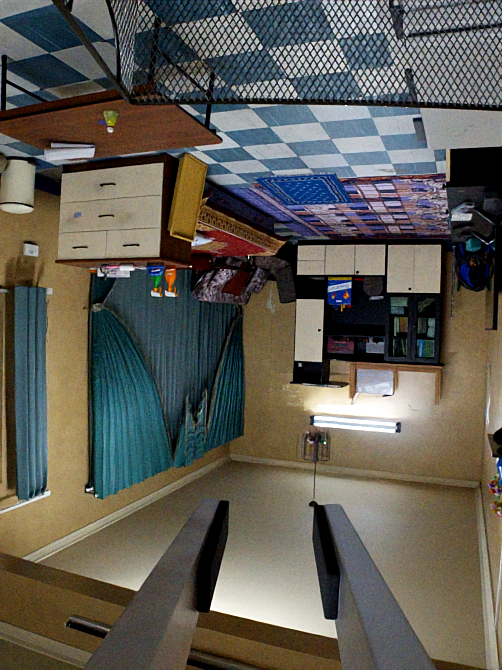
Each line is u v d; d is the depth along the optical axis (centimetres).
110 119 222.3
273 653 268.2
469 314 709.7
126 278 549.4
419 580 433.1
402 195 468.8
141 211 378.2
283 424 805.6
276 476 741.9
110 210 388.0
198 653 281.7
